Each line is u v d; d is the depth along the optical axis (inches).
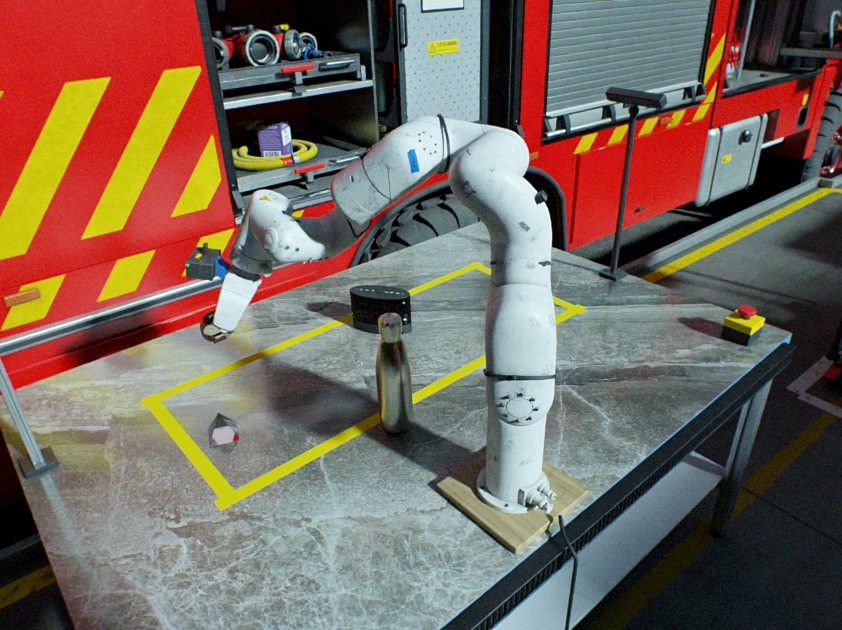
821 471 81.88
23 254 66.11
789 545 71.70
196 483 44.93
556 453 46.40
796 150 185.08
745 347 58.06
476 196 30.90
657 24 119.25
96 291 72.28
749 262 139.37
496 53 104.53
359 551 39.15
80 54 62.63
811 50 159.91
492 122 110.59
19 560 72.59
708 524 74.96
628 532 63.18
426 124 34.52
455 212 106.07
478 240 83.17
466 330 62.65
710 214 220.27
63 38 61.22
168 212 74.13
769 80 155.94
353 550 39.24
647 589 67.47
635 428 48.55
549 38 102.61
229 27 80.38
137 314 76.35
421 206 108.16
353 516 41.71
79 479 45.65
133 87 66.80
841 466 82.52
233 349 61.03
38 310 69.07
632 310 65.02
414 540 39.77
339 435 49.10
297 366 57.98
